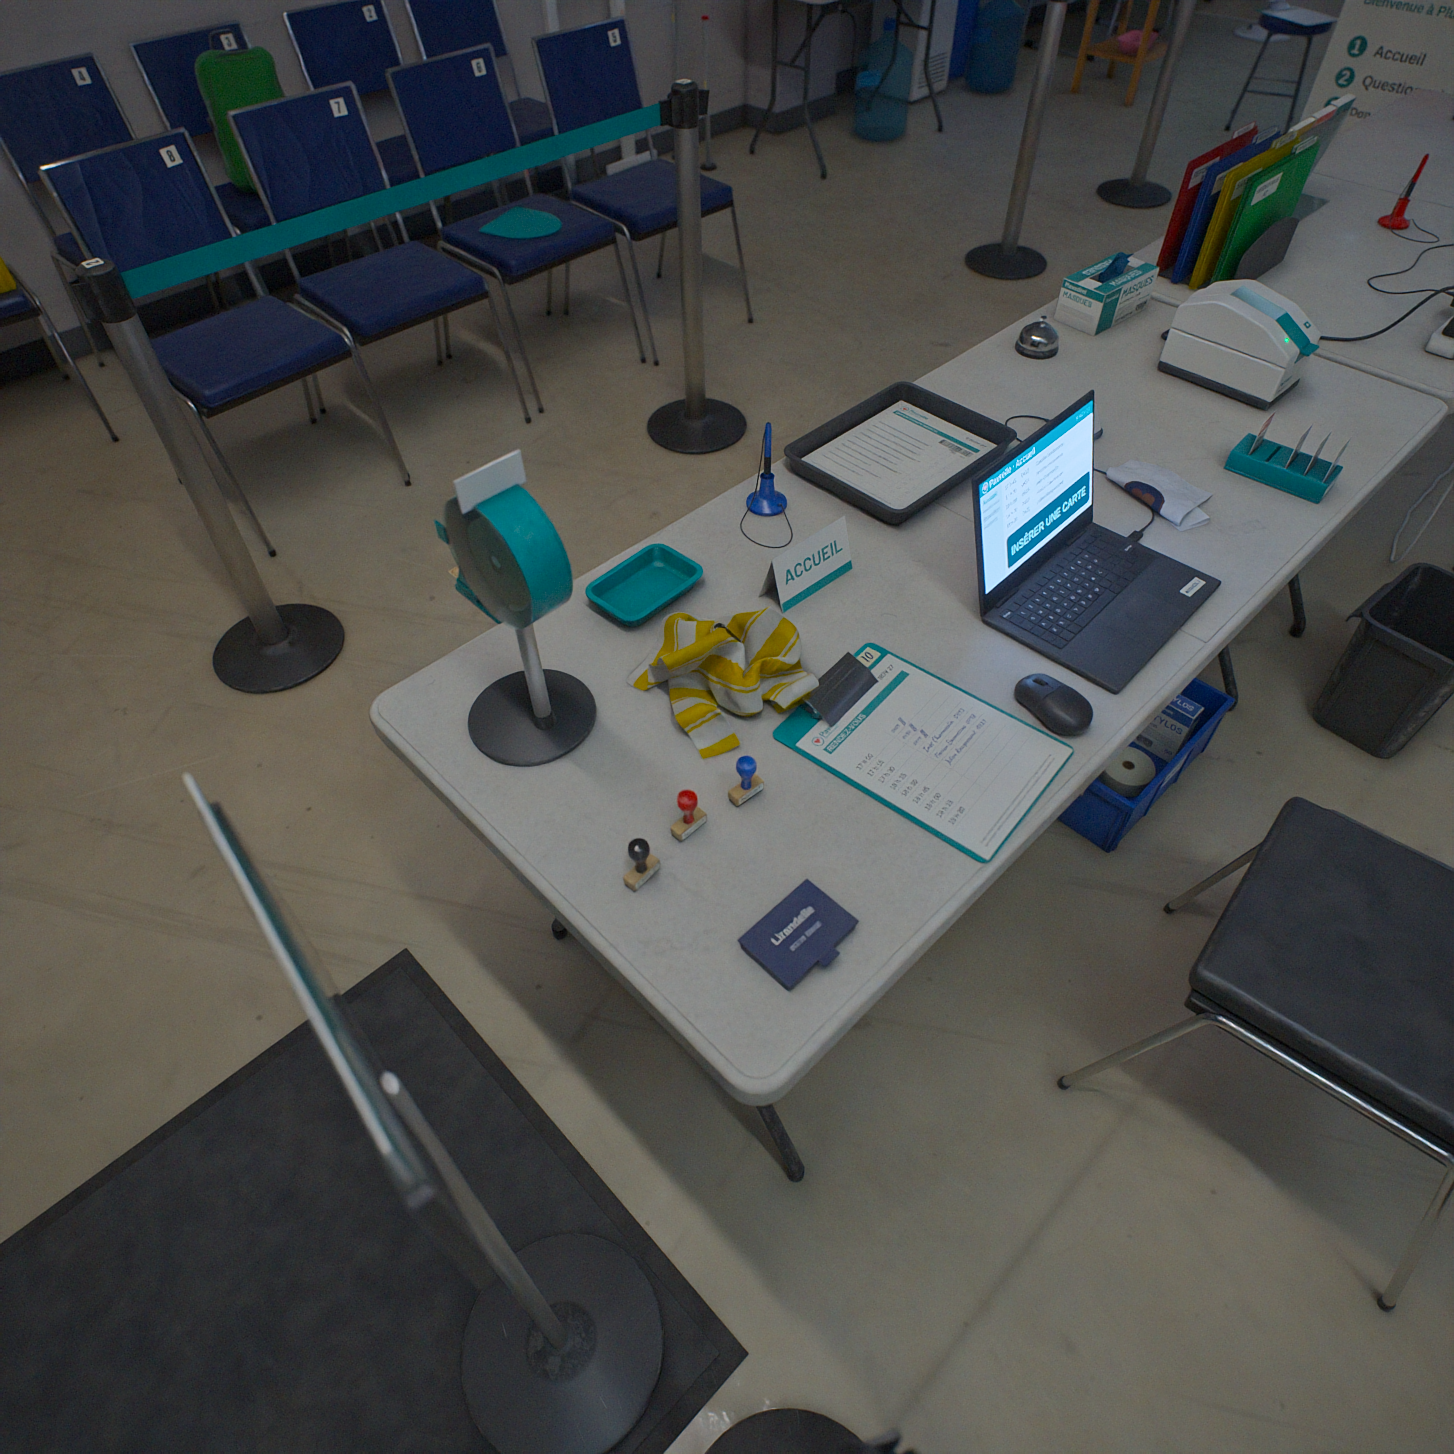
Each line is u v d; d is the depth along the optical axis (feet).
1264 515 5.126
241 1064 5.726
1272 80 17.710
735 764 4.051
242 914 6.402
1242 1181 5.217
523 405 10.225
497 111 10.180
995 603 4.610
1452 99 9.503
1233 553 4.921
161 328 11.882
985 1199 5.175
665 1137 5.413
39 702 7.716
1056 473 4.627
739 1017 3.310
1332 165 8.400
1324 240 7.387
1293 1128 5.396
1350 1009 4.265
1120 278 6.382
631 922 3.561
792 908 3.528
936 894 3.621
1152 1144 5.350
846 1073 5.638
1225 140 15.695
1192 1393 4.595
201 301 12.045
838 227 13.630
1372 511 9.115
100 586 8.657
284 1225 5.123
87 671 7.942
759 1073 3.181
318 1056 5.732
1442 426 10.056
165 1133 5.458
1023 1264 4.967
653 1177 5.274
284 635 7.947
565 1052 5.746
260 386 8.228
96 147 10.164
